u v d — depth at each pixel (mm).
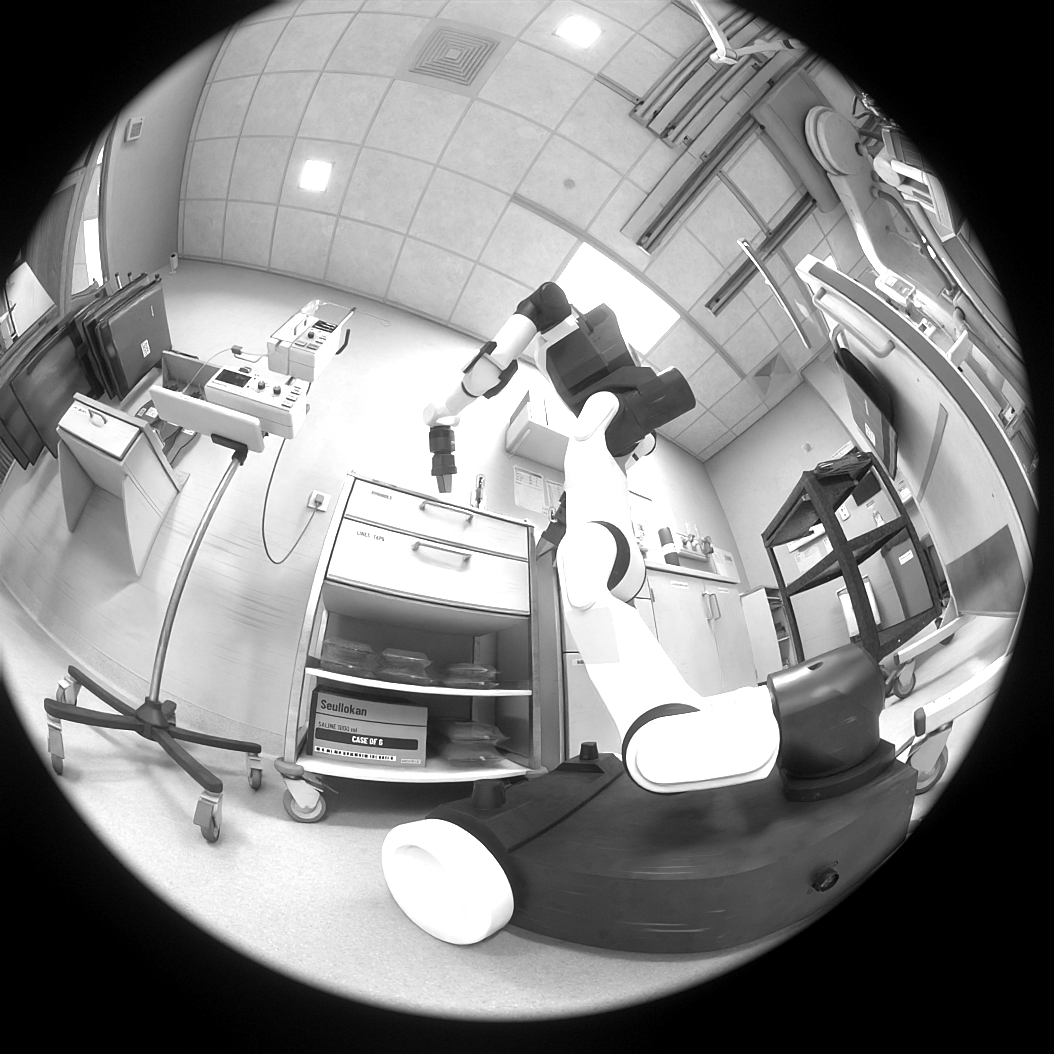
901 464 450
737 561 2859
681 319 2253
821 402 2272
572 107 954
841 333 441
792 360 2335
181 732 280
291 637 859
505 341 764
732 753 207
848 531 1797
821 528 2095
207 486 934
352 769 441
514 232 1796
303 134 917
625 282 2060
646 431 661
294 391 708
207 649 659
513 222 1731
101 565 488
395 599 711
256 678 712
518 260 1981
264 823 232
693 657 1090
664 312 2230
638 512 2287
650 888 94
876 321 248
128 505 528
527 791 367
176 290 1220
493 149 1265
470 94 893
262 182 1134
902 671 275
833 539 791
